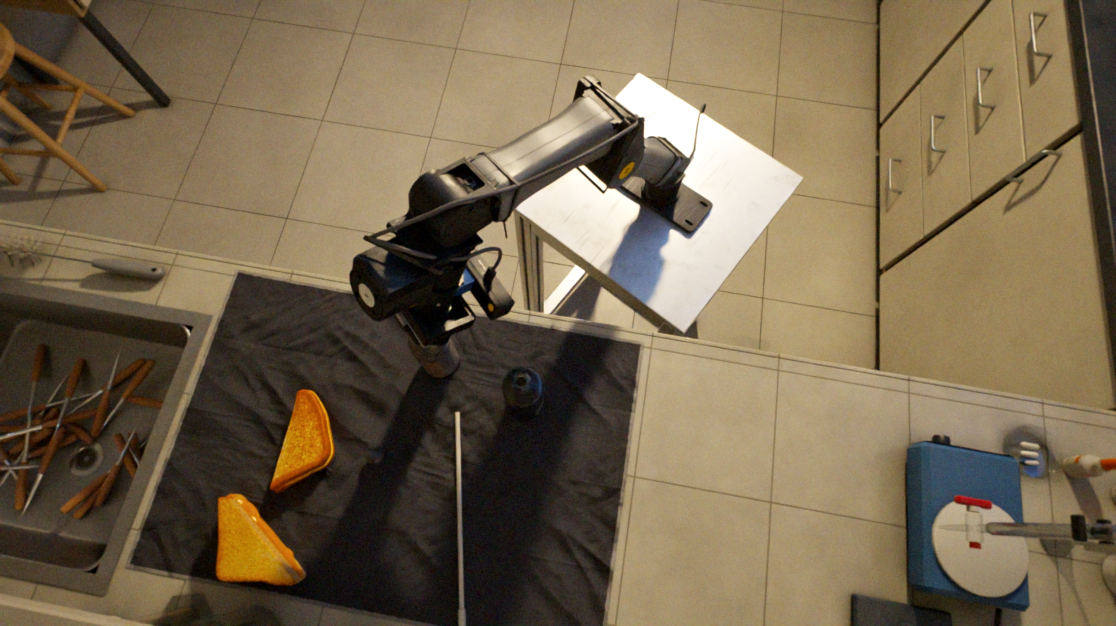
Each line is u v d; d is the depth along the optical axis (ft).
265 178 6.693
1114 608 2.670
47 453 3.457
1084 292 3.467
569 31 7.368
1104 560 2.734
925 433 2.920
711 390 2.989
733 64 7.204
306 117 6.958
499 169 1.940
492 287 2.364
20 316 3.776
